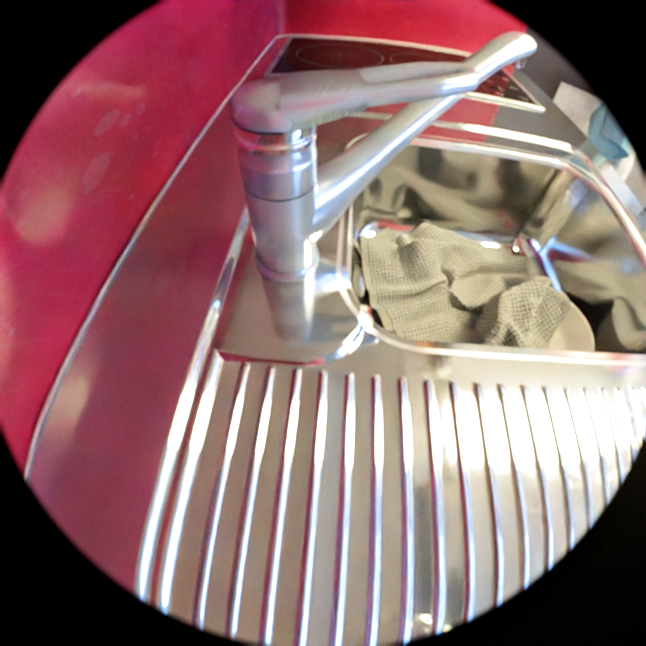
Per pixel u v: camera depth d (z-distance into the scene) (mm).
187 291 231
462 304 406
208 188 304
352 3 607
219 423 188
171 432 174
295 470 175
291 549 151
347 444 182
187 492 163
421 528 159
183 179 313
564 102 732
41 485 148
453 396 201
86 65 167
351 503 166
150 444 169
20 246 150
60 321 188
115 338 206
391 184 448
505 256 477
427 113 209
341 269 256
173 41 269
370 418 193
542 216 452
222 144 355
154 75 253
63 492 148
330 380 206
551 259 452
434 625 128
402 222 495
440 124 417
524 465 177
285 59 541
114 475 158
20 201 145
